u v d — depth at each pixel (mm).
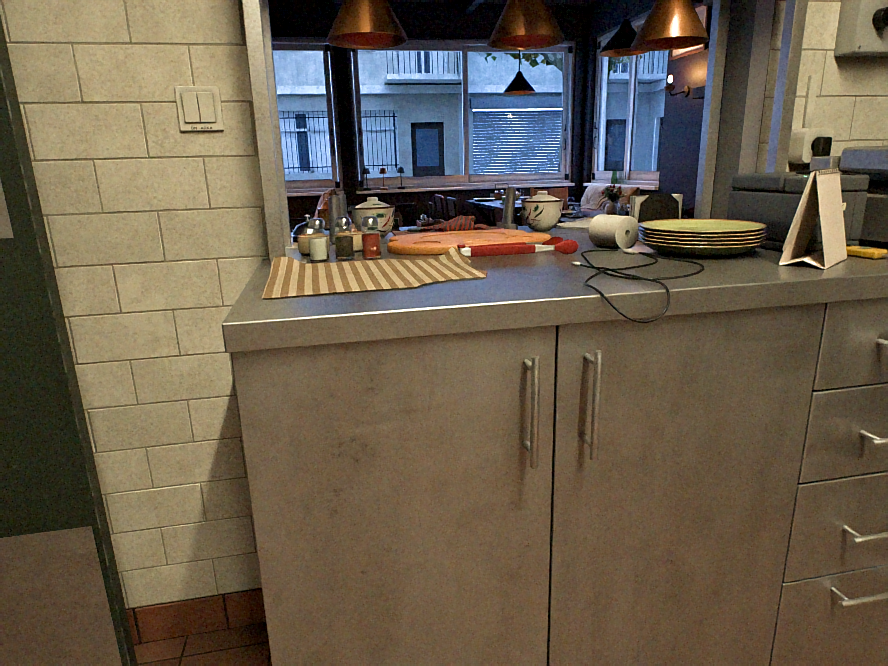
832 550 1057
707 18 4337
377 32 1120
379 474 836
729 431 940
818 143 1350
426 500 863
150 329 1226
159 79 1109
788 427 962
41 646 1216
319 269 1066
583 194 6655
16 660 1214
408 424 824
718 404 922
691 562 998
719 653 1069
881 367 968
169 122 1132
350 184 6181
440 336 799
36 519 1146
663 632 1028
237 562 1408
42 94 1078
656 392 893
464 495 873
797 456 982
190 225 1188
